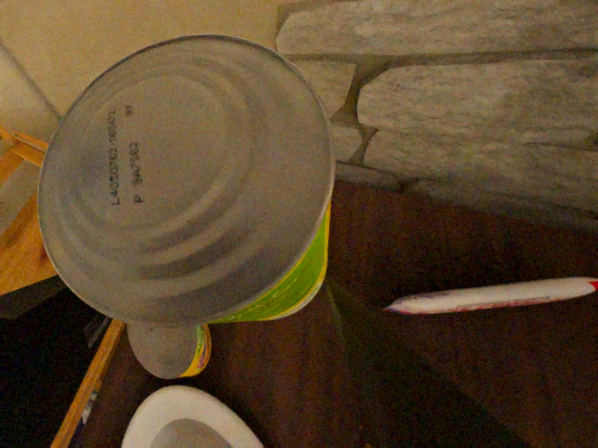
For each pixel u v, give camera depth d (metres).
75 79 0.719
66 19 0.530
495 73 0.216
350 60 0.283
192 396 0.249
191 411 0.246
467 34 0.213
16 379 0.060
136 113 0.067
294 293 0.051
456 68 0.228
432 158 0.307
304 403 0.226
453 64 0.228
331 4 0.253
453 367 0.205
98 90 0.087
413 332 0.226
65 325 0.072
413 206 0.286
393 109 0.286
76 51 0.603
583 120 0.205
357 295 0.258
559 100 0.205
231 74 0.055
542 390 0.181
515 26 0.195
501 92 0.223
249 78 0.052
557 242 0.224
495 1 0.191
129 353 0.308
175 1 0.355
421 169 0.326
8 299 0.071
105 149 0.066
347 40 0.266
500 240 0.240
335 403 0.218
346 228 0.300
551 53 0.194
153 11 0.389
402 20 0.229
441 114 0.260
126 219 0.051
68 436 0.267
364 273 0.267
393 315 0.238
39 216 0.067
